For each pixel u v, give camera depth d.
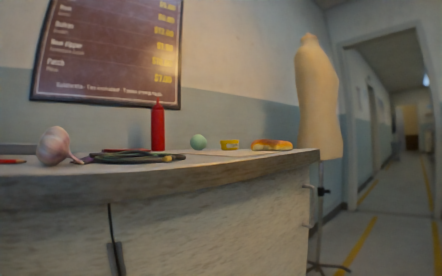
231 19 1.217
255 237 0.374
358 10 2.055
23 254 0.141
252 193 0.379
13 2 0.471
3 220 0.134
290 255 0.452
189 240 0.282
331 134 0.924
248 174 0.339
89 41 0.677
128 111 0.777
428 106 5.964
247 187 0.371
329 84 0.952
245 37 1.286
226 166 0.310
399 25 1.689
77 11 0.640
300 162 0.453
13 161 0.200
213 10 1.125
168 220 0.266
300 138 1.005
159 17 0.888
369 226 1.613
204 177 0.282
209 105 1.047
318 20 2.250
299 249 0.481
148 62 0.842
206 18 1.085
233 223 0.342
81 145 0.646
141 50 0.823
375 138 4.292
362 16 2.025
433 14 1.391
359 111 3.037
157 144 0.722
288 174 0.462
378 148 4.221
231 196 0.344
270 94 1.394
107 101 0.713
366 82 3.706
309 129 0.960
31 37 0.531
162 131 0.738
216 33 1.124
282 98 1.487
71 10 0.624
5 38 0.465
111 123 0.728
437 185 1.393
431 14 1.407
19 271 0.133
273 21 1.539
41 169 0.179
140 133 0.803
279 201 0.433
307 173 0.523
